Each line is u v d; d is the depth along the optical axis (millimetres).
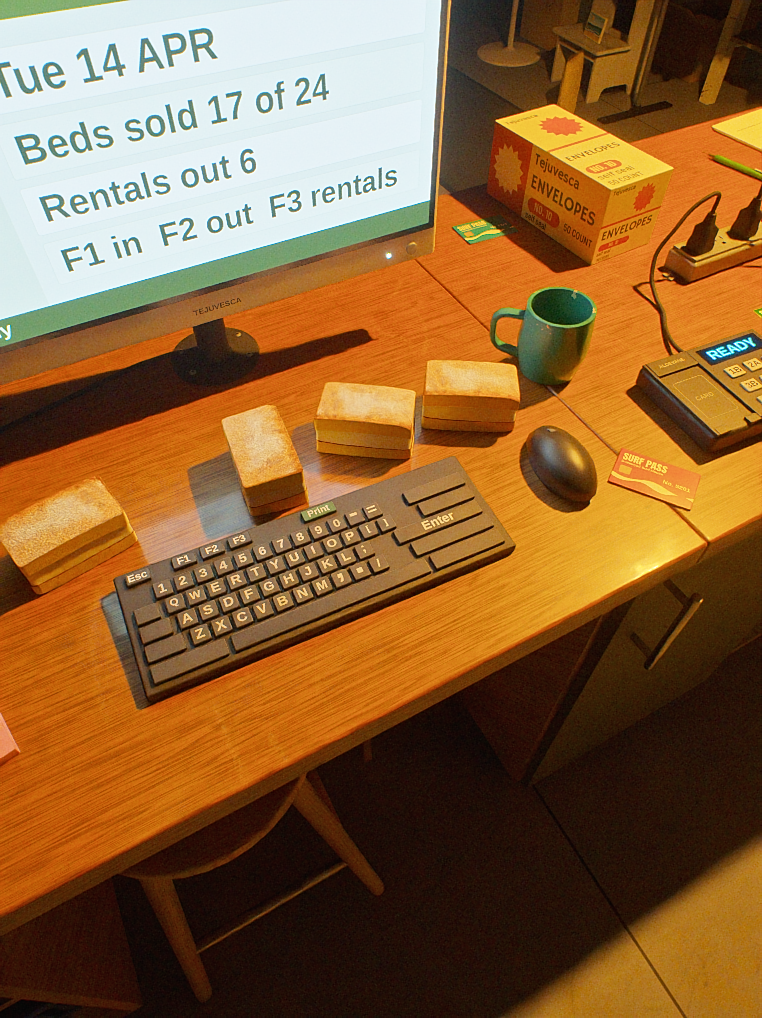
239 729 545
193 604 596
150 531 669
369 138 654
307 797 875
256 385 804
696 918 1251
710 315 886
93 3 482
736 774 1412
